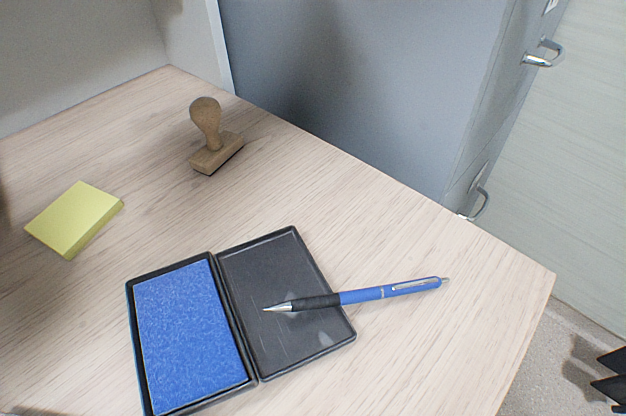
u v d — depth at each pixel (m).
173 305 0.208
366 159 0.421
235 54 0.486
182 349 0.187
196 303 0.209
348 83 0.363
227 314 0.214
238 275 0.237
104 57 0.446
